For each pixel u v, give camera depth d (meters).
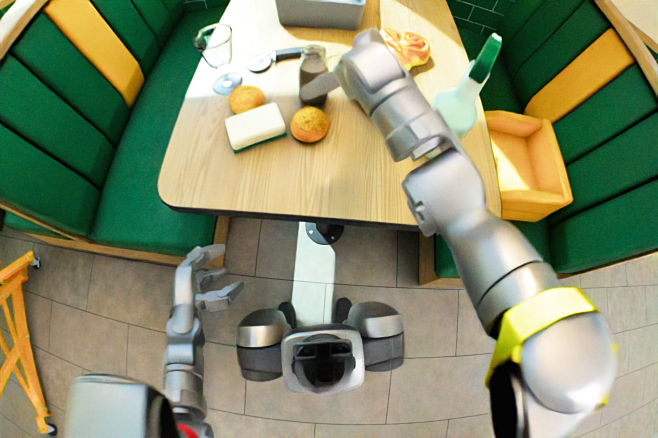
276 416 1.070
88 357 1.082
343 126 0.574
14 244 1.216
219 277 0.572
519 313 0.148
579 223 0.673
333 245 1.278
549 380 0.109
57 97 0.562
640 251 0.468
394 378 1.126
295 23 0.655
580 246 0.662
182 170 0.541
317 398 1.098
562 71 0.708
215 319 1.176
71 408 0.109
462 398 1.095
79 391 0.115
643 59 0.374
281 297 1.212
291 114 0.580
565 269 0.732
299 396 1.099
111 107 0.792
